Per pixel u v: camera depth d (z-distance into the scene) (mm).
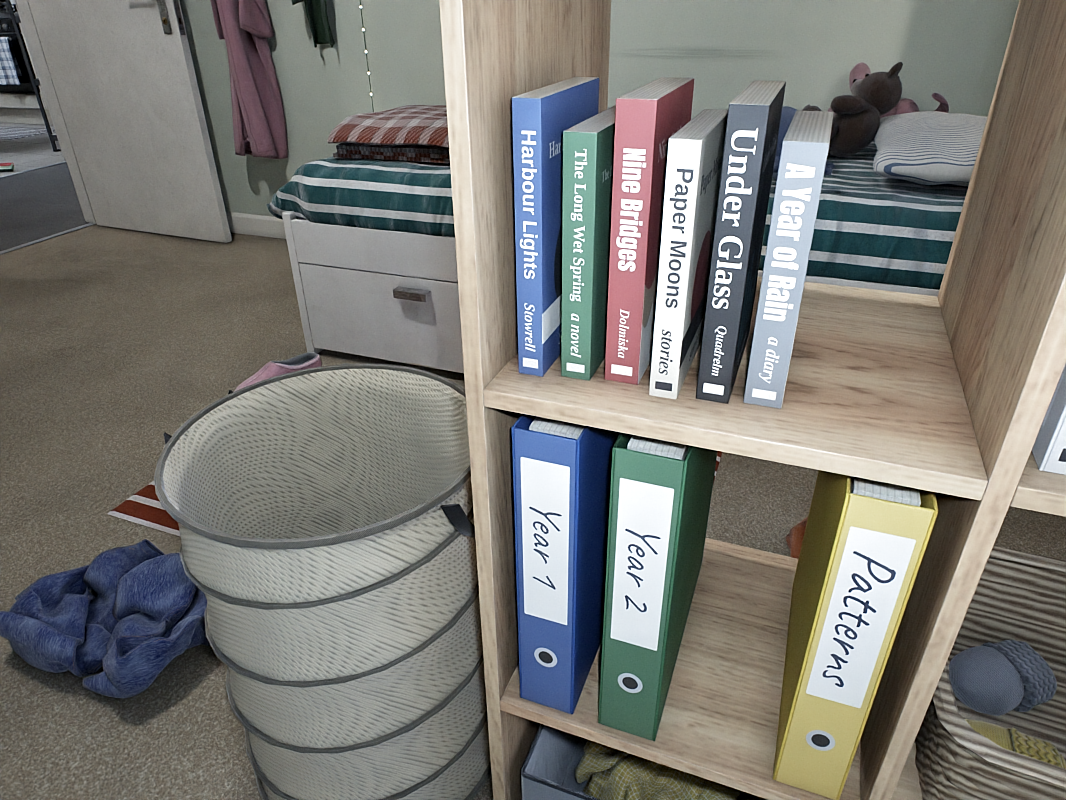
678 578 596
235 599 716
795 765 606
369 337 2075
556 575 604
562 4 547
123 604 1201
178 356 2203
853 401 505
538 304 516
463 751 916
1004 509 425
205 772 1016
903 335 599
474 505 588
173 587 1226
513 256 541
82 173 3357
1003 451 410
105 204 3391
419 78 2679
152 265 2962
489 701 708
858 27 2105
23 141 5700
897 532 469
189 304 2576
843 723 564
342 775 848
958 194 1546
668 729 670
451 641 834
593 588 674
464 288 493
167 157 3095
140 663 1073
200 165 3040
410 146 1908
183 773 1015
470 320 504
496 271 515
